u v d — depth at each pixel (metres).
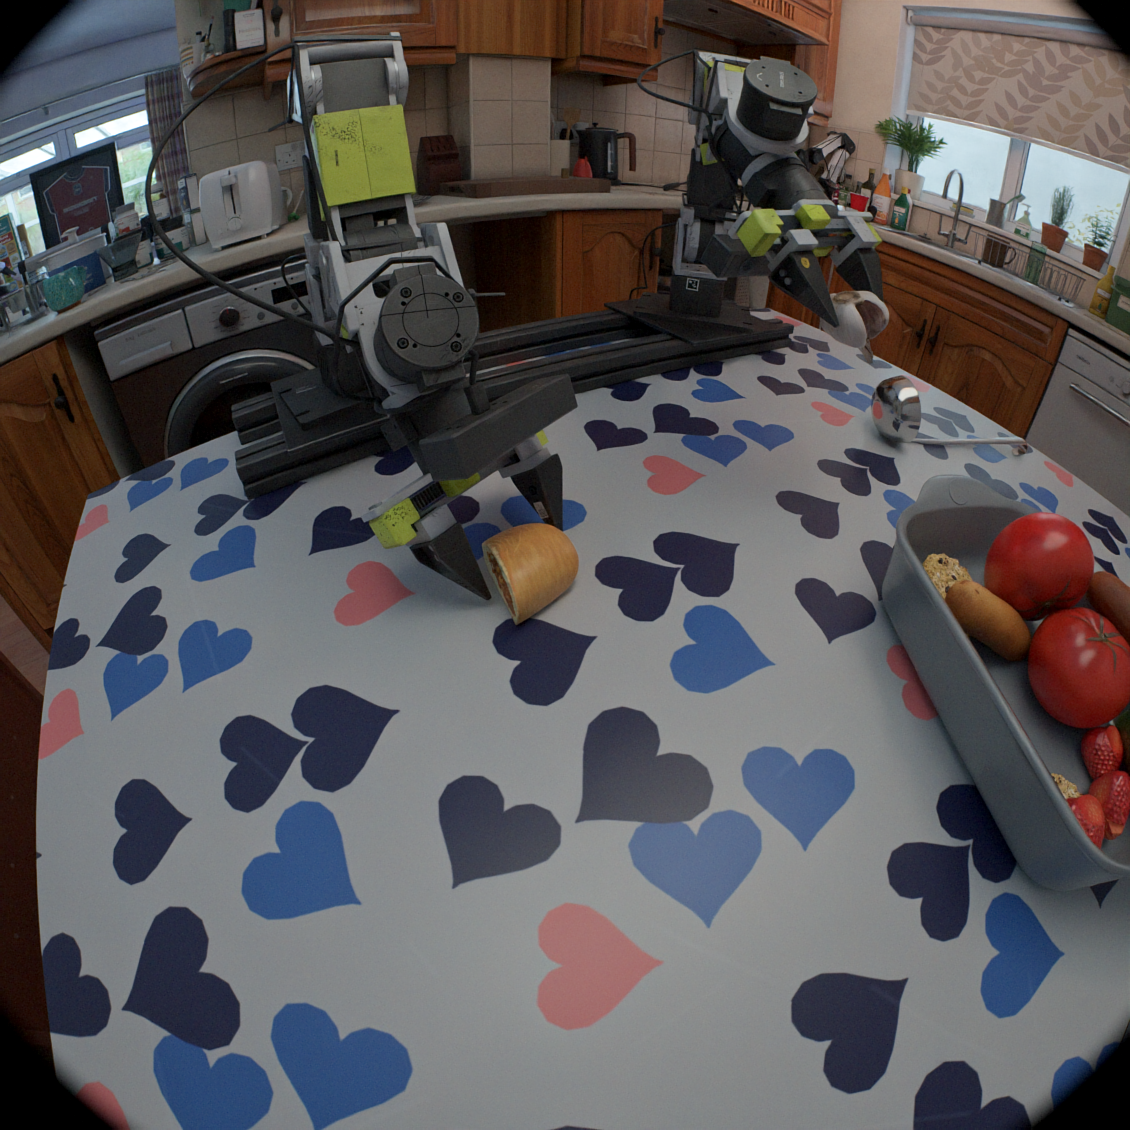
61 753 0.244
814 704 0.314
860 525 0.454
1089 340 1.023
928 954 0.183
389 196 0.305
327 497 0.471
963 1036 0.142
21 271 0.924
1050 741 0.262
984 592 0.287
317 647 0.341
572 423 0.576
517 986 0.191
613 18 1.069
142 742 0.266
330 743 0.287
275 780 0.264
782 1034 0.166
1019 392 1.326
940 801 0.252
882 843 0.238
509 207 1.113
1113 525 0.478
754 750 0.291
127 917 0.178
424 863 0.238
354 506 0.461
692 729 0.304
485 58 1.104
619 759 0.289
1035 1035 0.128
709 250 0.382
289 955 0.188
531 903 0.225
